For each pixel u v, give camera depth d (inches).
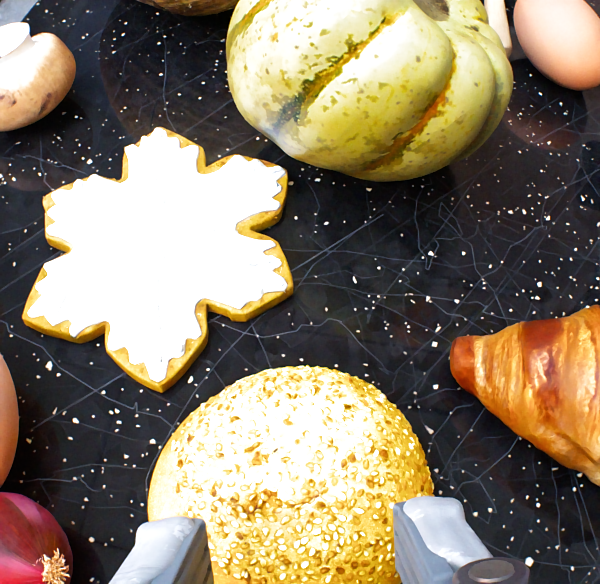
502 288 8.74
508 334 7.28
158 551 4.17
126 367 7.68
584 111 10.86
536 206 9.55
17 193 9.37
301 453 5.97
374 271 8.81
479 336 7.69
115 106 10.41
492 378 7.12
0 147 9.90
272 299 8.27
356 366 8.06
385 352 8.17
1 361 6.80
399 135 7.59
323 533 5.62
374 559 5.71
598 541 6.85
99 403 7.66
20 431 7.39
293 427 6.12
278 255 8.59
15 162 9.72
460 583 3.34
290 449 5.97
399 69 6.88
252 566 5.54
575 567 6.68
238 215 8.87
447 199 9.53
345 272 8.78
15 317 8.23
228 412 6.35
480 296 8.65
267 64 7.40
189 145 9.61
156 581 3.76
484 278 8.81
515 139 10.31
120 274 8.29
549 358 6.66
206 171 9.34
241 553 5.56
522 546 6.86
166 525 4.63
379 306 8.52
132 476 7.20
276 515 5.68
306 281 8.69
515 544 6.87
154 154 9.36
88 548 6.70
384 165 8.13
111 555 6.68
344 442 6.06
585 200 9.68
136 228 8.62
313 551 5.54
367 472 5.94
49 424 7.47
